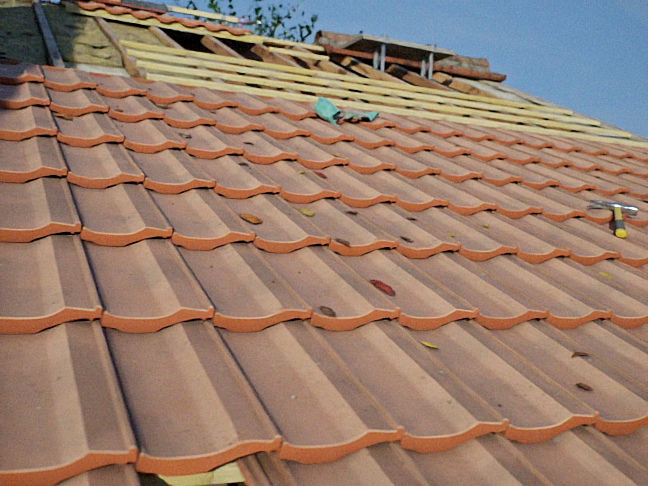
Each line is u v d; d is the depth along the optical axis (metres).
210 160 2.377
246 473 0.994
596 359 1.502
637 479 1.124
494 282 1.786
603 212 2.693
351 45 6.165
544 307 1.651
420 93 5.471
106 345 1.168
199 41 6.097
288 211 1.972
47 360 1.124
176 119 2.686
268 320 1.370
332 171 2.531
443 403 1.206
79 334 1.195
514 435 1.186
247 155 2.437
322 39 6.745
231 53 5.271
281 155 2.485
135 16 5.674
